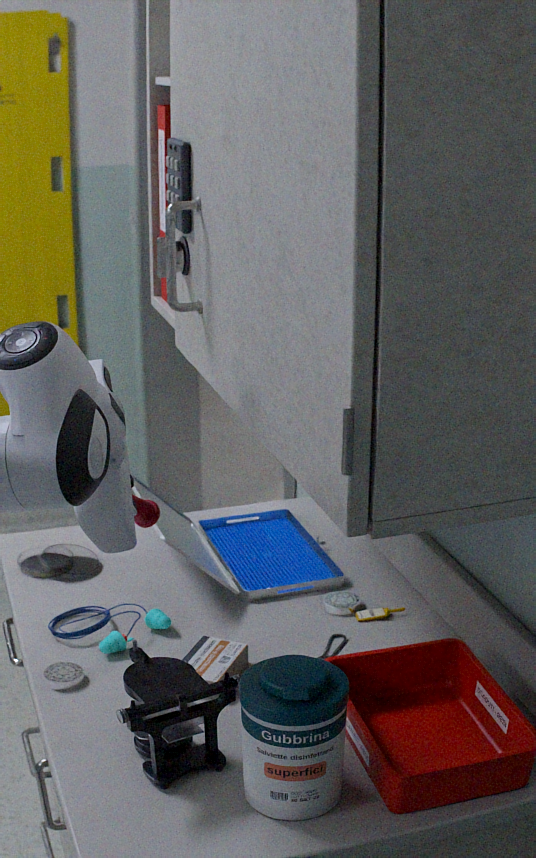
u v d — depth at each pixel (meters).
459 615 1.438
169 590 1.572
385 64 0.761
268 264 1.015
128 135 3.347
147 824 1.078
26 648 1.411
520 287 0.864
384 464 0.886
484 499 0.931
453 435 0.896
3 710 2.688
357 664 1.287
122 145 3.354
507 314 0.870
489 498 0.932
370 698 1.304
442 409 0.884
